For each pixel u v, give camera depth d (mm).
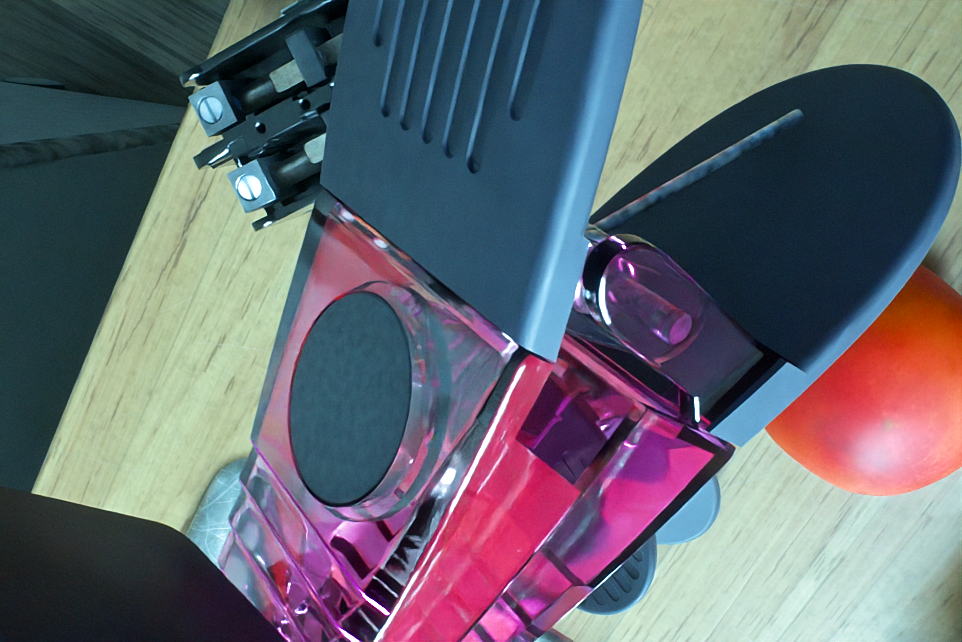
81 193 831
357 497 92
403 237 91
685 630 305
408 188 90
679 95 267
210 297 314
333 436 96
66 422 338
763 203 116
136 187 907
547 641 313
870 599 290
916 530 281
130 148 880
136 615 79
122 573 84
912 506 280
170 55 1270
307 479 98
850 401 226
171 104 1286
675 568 301
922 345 224
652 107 269
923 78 253
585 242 77
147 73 1283
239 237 306
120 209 889
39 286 800
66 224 819
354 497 92
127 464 336
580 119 72
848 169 113
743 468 288
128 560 87
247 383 318
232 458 326
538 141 75
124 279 319
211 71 235
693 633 305
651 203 112
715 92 265
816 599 293
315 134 249
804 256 109
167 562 92
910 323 225
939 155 109
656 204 124
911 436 225
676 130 269
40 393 824
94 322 880
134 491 338
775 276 109
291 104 225
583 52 71
